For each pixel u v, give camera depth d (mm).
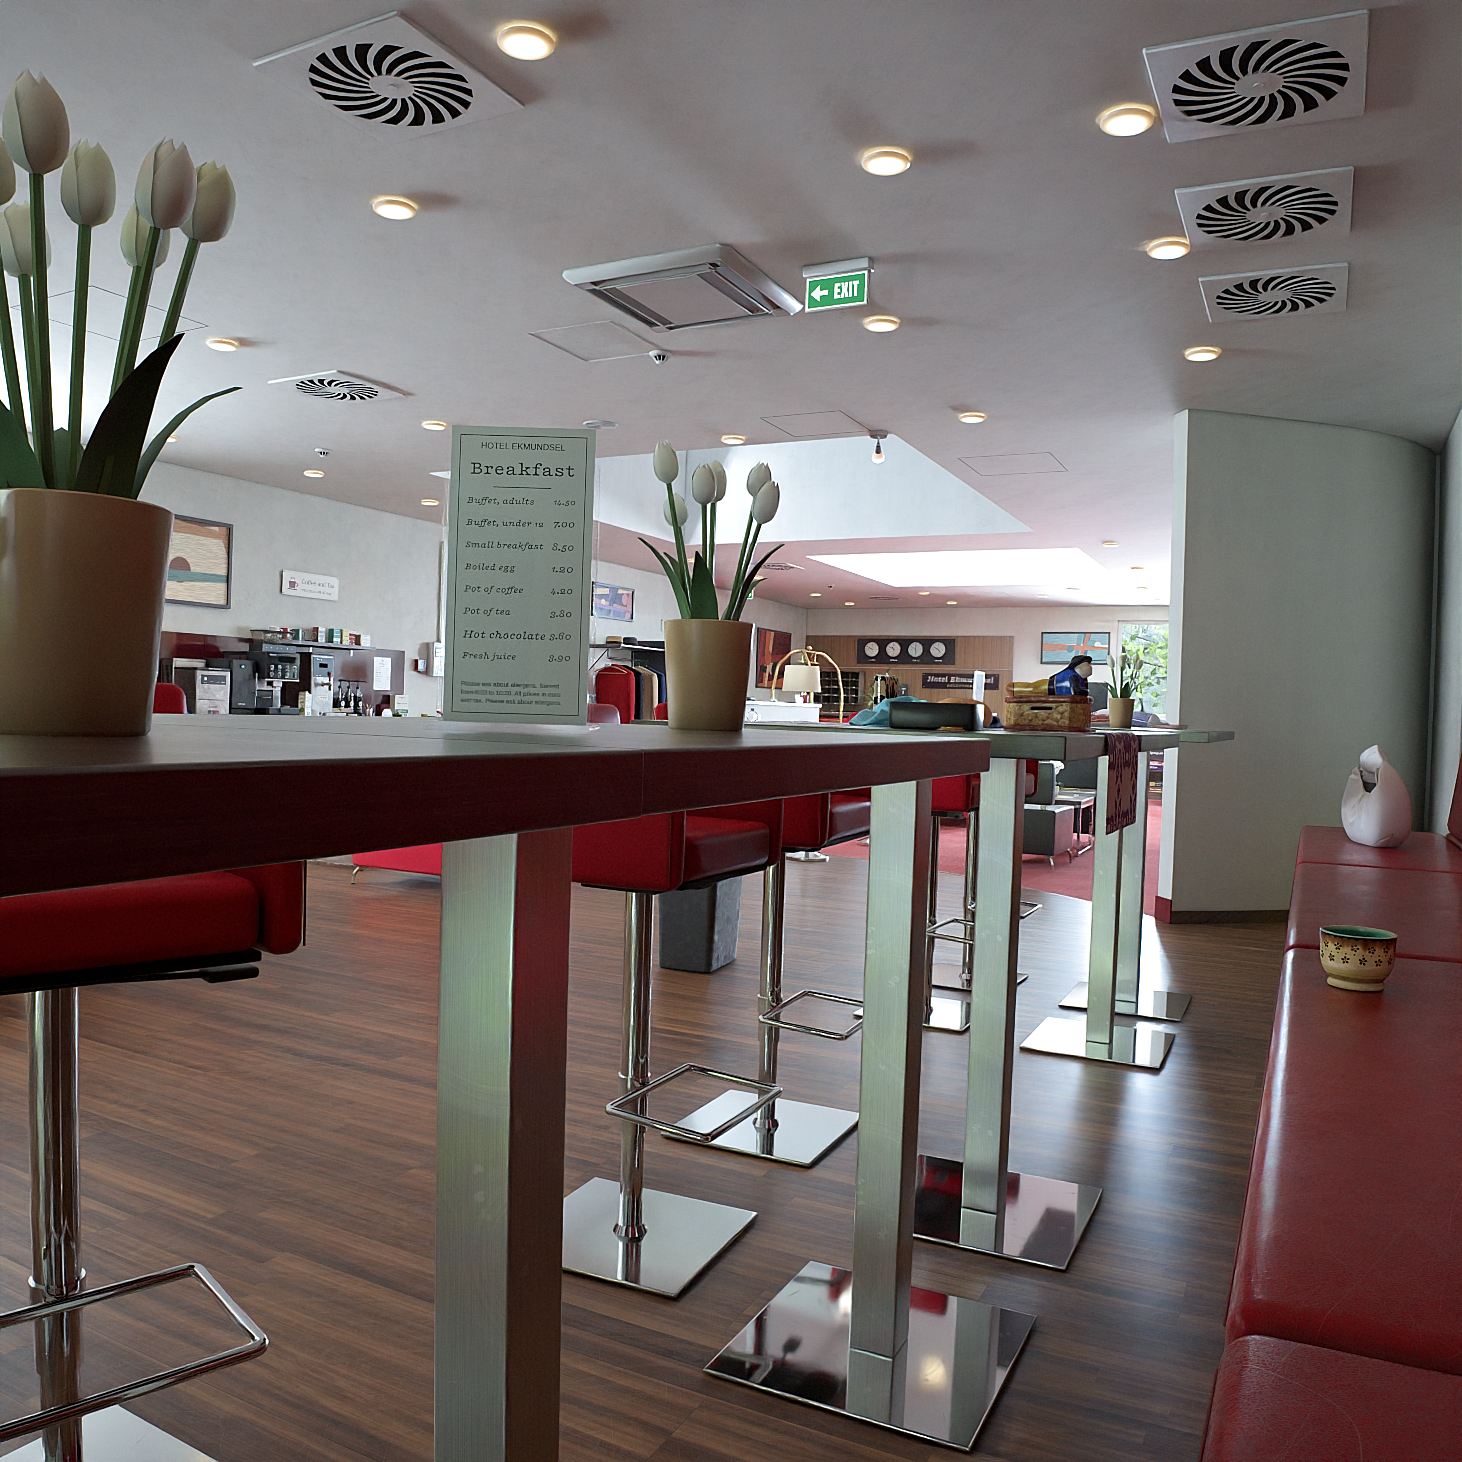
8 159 475
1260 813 6302
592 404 6556
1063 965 5093
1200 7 2643
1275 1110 1076
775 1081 2977
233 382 6238
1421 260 4030
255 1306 1992
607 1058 3546
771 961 2954
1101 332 5013
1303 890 2535
